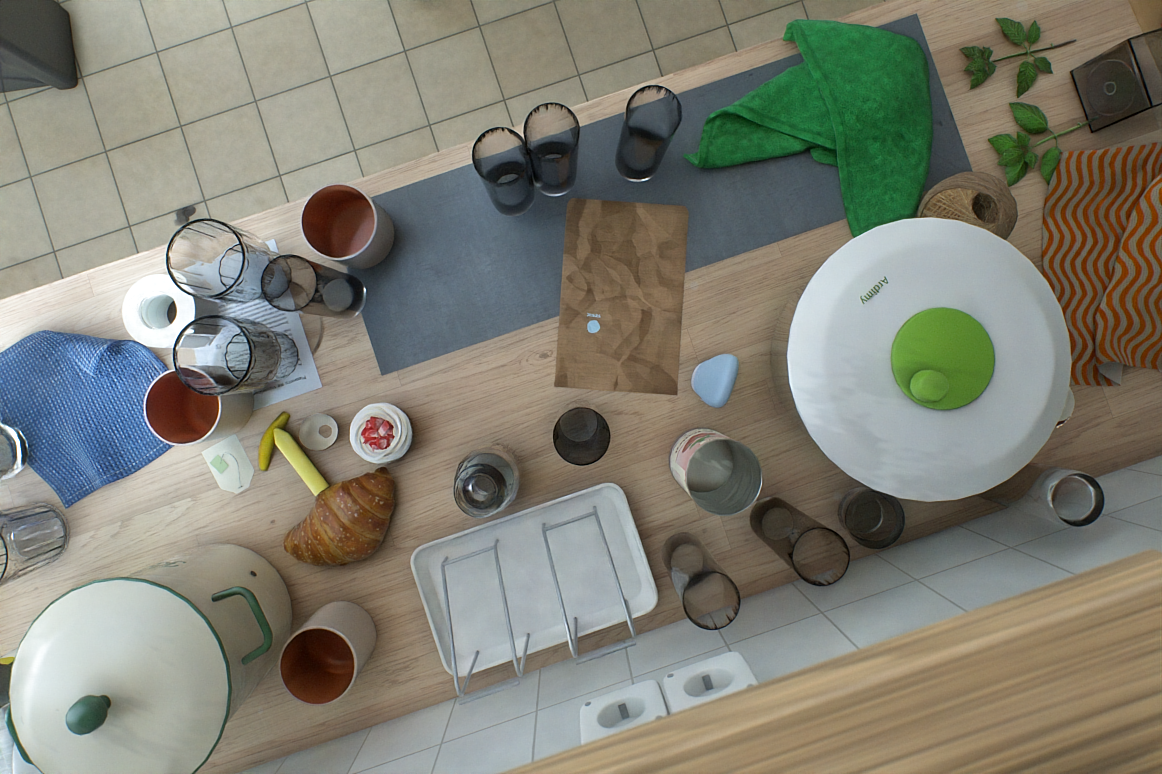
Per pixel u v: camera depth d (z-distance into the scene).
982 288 0.599
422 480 0.754
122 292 0.760
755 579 0.751
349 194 0.726
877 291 0.599
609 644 0.749
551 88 1.686
